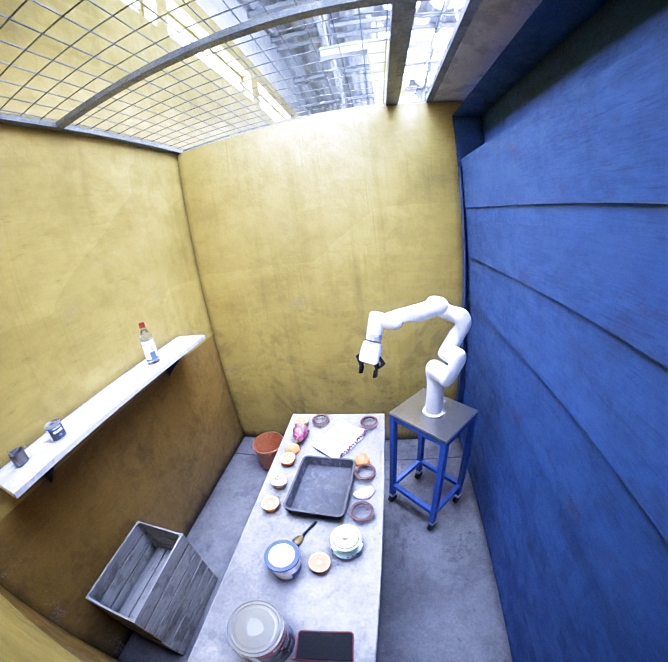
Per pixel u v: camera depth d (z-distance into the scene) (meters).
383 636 1.036
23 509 0.747
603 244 0.535
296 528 0.945
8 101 0.610
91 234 1.219
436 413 1.476
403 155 1.645
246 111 3.022
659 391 0.387
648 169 0.345
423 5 3.242
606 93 0.385
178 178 1.911
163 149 1.681
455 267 1.851
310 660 0.480
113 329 1.376
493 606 1.046
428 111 1.504
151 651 0.951
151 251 1.679
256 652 0.453
